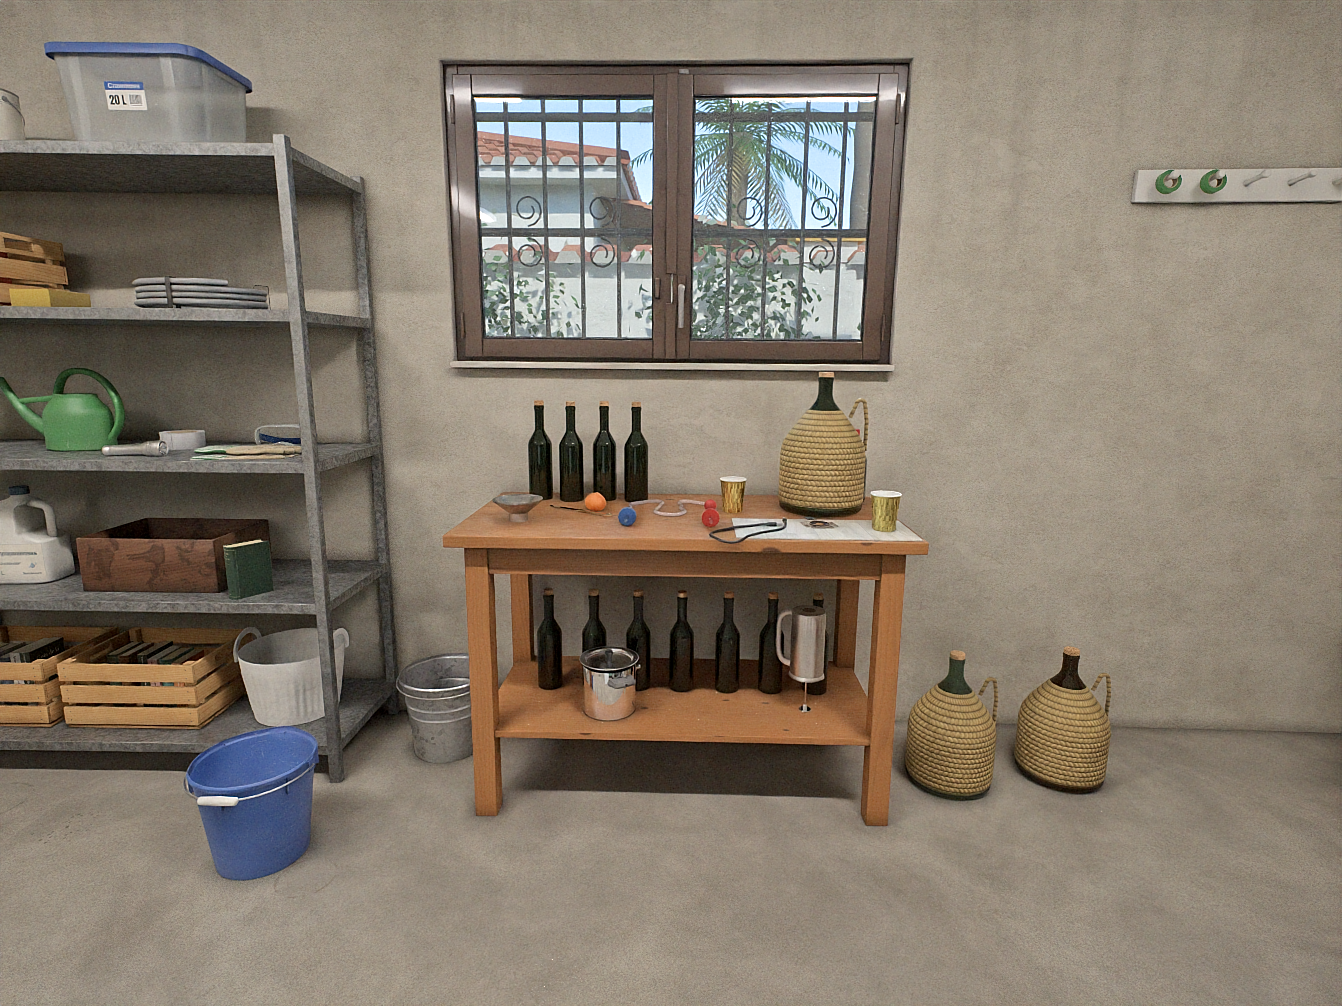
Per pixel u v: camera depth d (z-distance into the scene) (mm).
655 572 1867
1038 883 1772
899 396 2338
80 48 1865
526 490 2432
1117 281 2253
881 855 1863
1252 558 2405
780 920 1646
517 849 1873
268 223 2293
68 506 2488
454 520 2458
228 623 2552
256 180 2095
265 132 2243
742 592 2477
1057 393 2322
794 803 2074
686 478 2408
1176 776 2234
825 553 1845
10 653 2314
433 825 1966
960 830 1965
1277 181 2172
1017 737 2251
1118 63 2140
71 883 1754
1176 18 2114
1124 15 2116
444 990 1462
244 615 2545
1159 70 2141
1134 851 1893
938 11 2127
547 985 1474
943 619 2475
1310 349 2276
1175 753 2363
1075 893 1742
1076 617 2460
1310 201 2190
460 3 2159
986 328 2291
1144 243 2231
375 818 1995
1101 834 1958
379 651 2556
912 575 2449
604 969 1512
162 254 2321
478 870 1797
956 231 2239
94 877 1773
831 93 2187
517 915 1655
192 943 1577
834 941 1589
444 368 2363
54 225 2314
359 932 1605
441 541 2474
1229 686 2490
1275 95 2145
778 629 2086
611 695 2004
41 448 2213
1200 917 1675
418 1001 1437
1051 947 1583
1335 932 1641
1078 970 1525
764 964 1528
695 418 2370
